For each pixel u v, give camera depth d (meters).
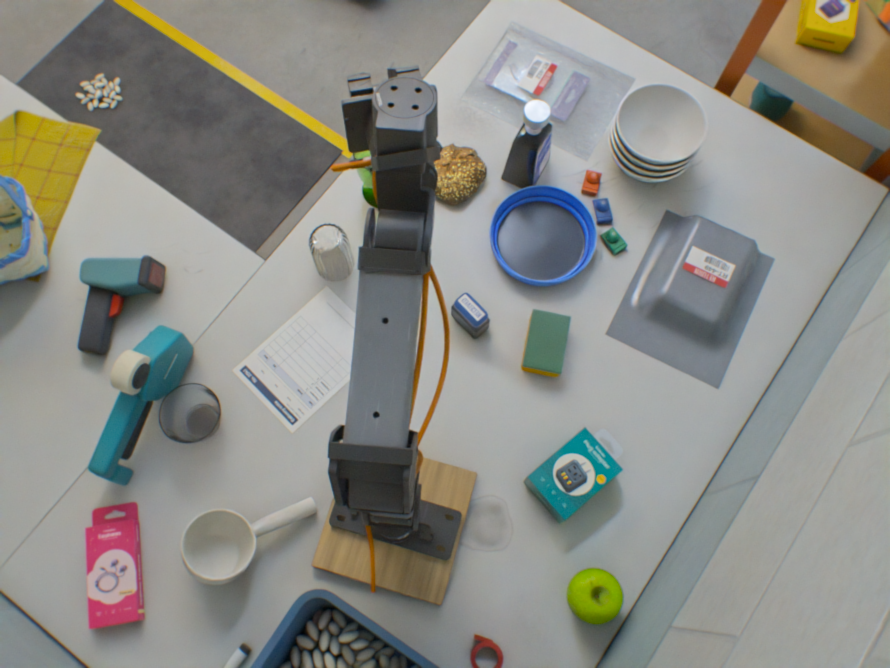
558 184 1.371
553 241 1.330
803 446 0.902
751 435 1.163
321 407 1.245
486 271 1.319
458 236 1.339
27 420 1.237
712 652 0.755
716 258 1.278
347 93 2.482
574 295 1.306
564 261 1.320
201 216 1.350
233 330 1.285
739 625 0.736
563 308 1.299
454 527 1.161
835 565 0.631
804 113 1.766
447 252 1.330
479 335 1.274
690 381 1.261
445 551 1.150
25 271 1.262
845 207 1.359
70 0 2.591
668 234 1.337
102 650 1.132
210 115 2.449
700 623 0.840
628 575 1.168
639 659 0.962
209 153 2.407
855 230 1.345
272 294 1.305
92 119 2.443
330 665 1.096
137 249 1.330
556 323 1.253
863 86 1.342
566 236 1.334
